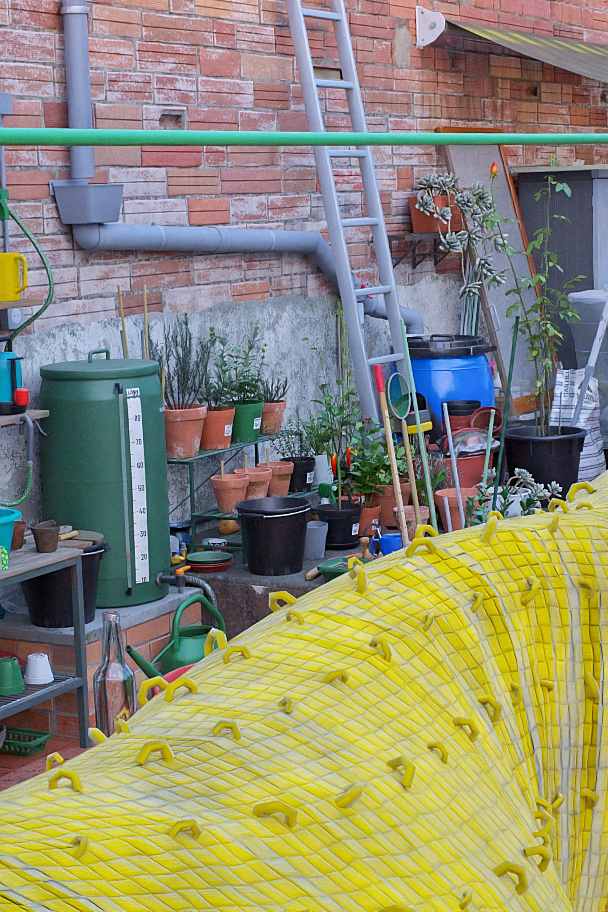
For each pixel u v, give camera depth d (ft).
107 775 0.335
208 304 22.976
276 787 0.349
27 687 18.751
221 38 22.959
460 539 0.458
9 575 16.960
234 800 0.338
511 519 0.478
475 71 29.809
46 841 0.308
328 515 21.422
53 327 20.181
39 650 18.592
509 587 0.458
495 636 0.450
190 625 20.165
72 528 19.287
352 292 24.023
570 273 30.908
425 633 0.430
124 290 21.348
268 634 0.418
